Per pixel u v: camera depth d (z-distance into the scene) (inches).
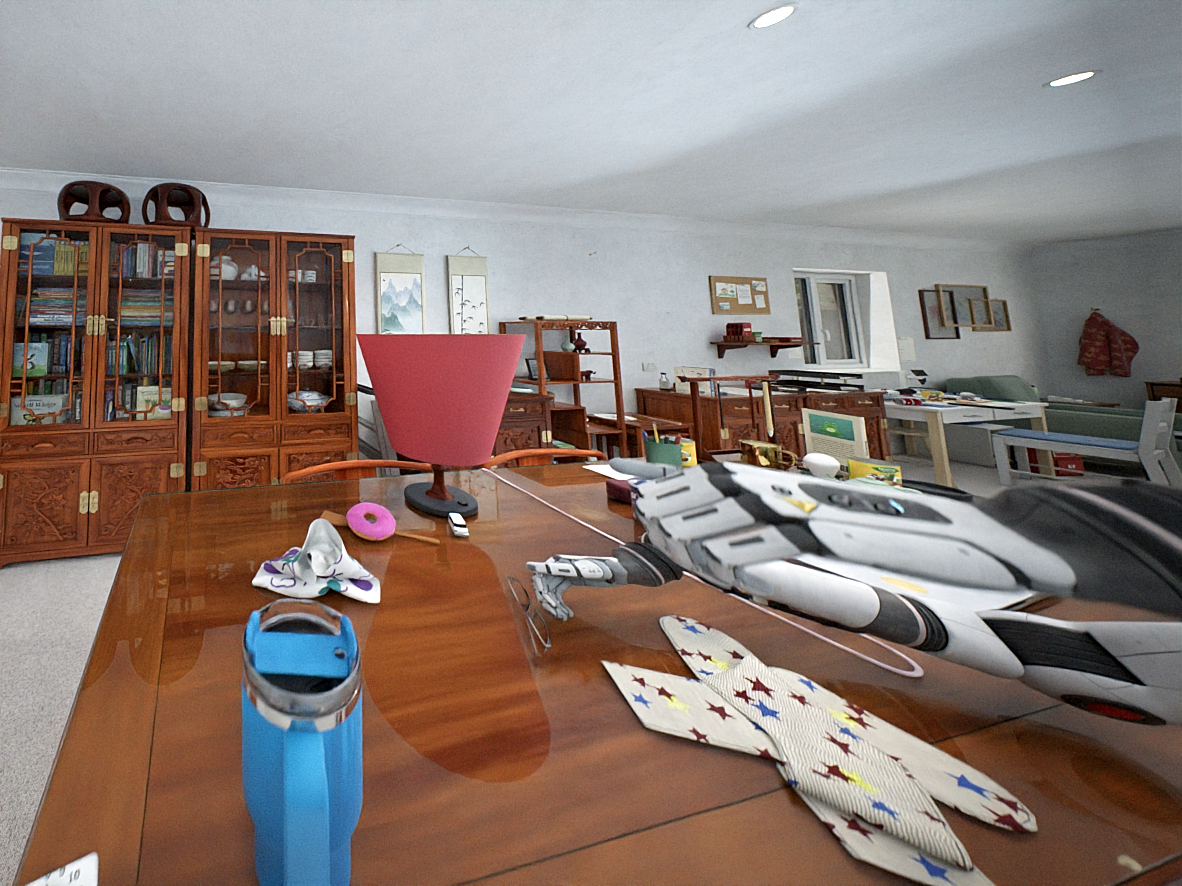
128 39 44.52
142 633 20.83
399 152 72.43
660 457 45.71
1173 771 14.30
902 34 43.71
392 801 13.39
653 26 42.59
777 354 120.91
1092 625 15.97
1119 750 15.02
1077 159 75.19
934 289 137.89
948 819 12.89
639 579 21.25
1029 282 148.81
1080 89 53.56
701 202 100.15
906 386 122.57
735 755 14.85
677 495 9.37
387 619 21.88
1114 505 6.13
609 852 12.06
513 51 46.39
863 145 69.62
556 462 92.60
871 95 54.95
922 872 11.44
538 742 15.32
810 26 42.57
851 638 20.54
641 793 13.62
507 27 42.74
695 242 118.72
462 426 31.94
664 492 9.72
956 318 137.62
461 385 31.26
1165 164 77.39
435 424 32.50
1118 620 21.83
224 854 12.03
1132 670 14.84
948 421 97.47
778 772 14.28
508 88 53.42
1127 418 103.45
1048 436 97.11
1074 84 52.49
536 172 81.45
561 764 14.54
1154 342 130.80
